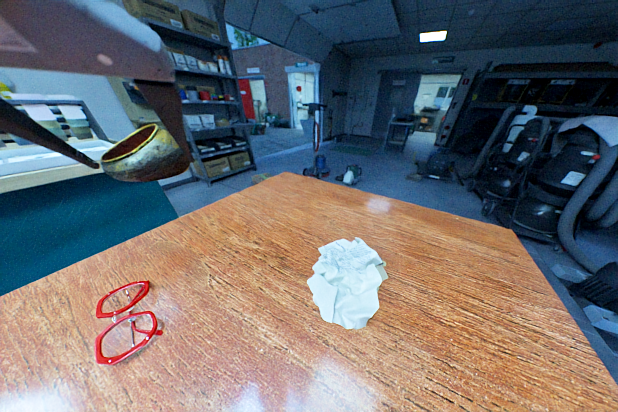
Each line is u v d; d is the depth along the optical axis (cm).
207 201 210.1
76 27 8.1
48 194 50.6
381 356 23.1
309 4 256.3
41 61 8.7
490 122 465.3
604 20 271.3
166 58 10.8
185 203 204.1
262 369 21.6
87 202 57.9
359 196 64.8
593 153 117.3
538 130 174.8
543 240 166.3
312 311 28.0
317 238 43.6
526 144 184.4
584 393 20.0
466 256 39.8
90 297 28.4
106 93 164.4
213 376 20.8
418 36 389.3
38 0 7.0
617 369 22.2
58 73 139.2
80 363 21.1
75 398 18.5
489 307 29.3
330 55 481.0
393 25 309.4
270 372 21.3
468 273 35.5
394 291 31.6
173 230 44.2
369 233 46.0
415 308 28.9
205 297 29.4
